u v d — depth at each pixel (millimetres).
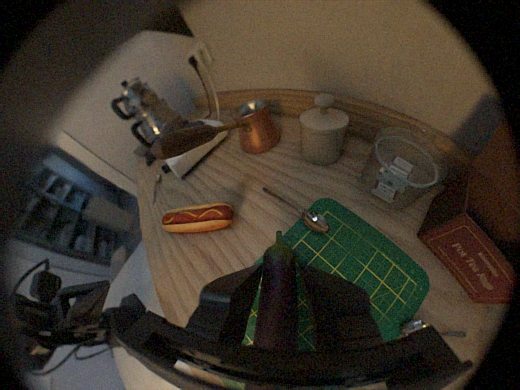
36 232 701
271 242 165
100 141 458
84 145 411
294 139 232
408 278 83
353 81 130
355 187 152
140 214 325
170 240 234
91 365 297
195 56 272
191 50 277
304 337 103
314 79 176
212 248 193
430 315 54
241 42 188
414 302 69
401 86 80
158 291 194
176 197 286
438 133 70
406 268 88
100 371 309
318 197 167
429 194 99
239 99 350
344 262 121
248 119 191
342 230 136
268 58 194
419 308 64
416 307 66
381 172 119
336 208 149
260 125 205
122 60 295
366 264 110
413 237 96
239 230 190
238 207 209
